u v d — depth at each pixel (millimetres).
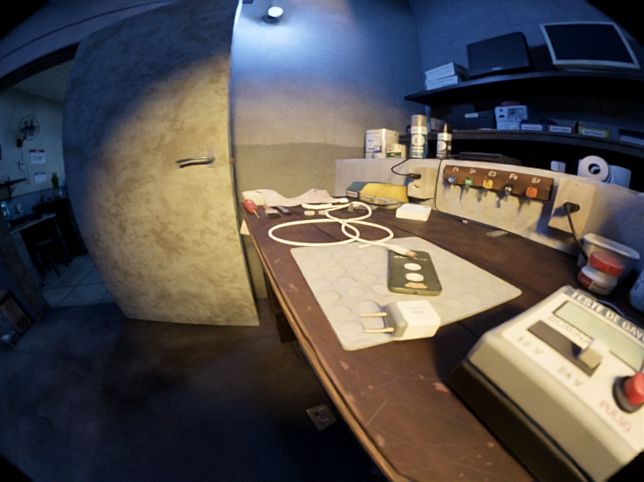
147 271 935
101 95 493
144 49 413
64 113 482
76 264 1787
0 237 601
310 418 614
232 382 769
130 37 346
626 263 148
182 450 394
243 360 902
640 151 165
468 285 213
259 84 819
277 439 512
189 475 287
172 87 550
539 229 358
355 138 1123
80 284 1406
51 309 1002
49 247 1628
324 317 179
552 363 53
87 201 730
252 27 601
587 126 389
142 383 670
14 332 579
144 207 783
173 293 1008
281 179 1109
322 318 178
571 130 357
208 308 1066
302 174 1133
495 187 426
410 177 611
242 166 1011
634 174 286
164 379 723
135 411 513
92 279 1512
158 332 1023
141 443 368
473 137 708
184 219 826
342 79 918
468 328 154
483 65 561
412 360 129
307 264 269
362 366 127
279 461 415
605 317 66
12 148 902
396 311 147
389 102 1064
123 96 525
